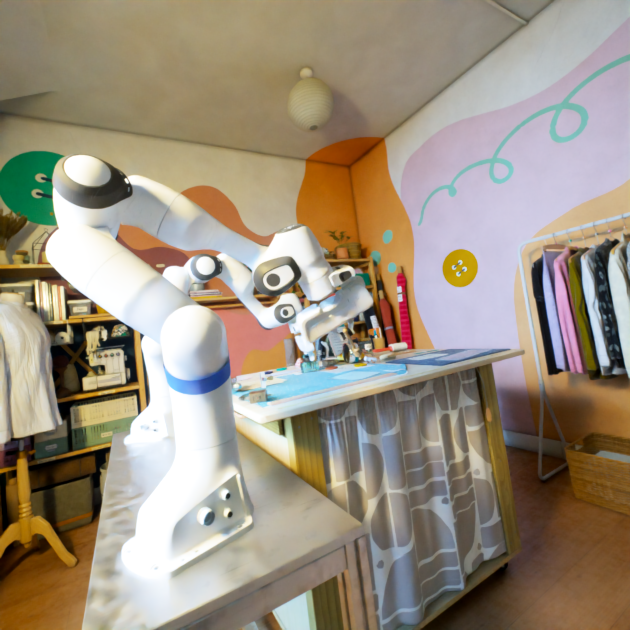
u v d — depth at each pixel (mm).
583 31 2014
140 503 701
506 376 2583
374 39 2252
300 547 496
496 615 1197
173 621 396
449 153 2860
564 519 1664
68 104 2489
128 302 565
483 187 2624
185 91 2506
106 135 2815
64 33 1940
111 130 2838
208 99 2619
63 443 2171
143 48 2102
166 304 627
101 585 468
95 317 2370
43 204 2550
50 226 2555
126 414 2357
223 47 2167
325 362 1665
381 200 3618
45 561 1855
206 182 3180
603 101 1959
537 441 2409
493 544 1320
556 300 1948
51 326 2360
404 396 1187
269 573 455
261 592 449
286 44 2204
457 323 2921
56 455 2134
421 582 1146
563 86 2122
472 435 1334
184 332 509
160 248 2914
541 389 2132
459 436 1291
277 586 460
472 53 2486
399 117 3174
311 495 645
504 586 1315
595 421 2113
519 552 1483
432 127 2987
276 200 3518
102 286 559
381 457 1121
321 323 825
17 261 2199
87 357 2352
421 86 2778
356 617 507
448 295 2979
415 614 1087
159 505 526
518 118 2365
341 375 1307
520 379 2493
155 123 2823
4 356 1696
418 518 1170
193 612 407
